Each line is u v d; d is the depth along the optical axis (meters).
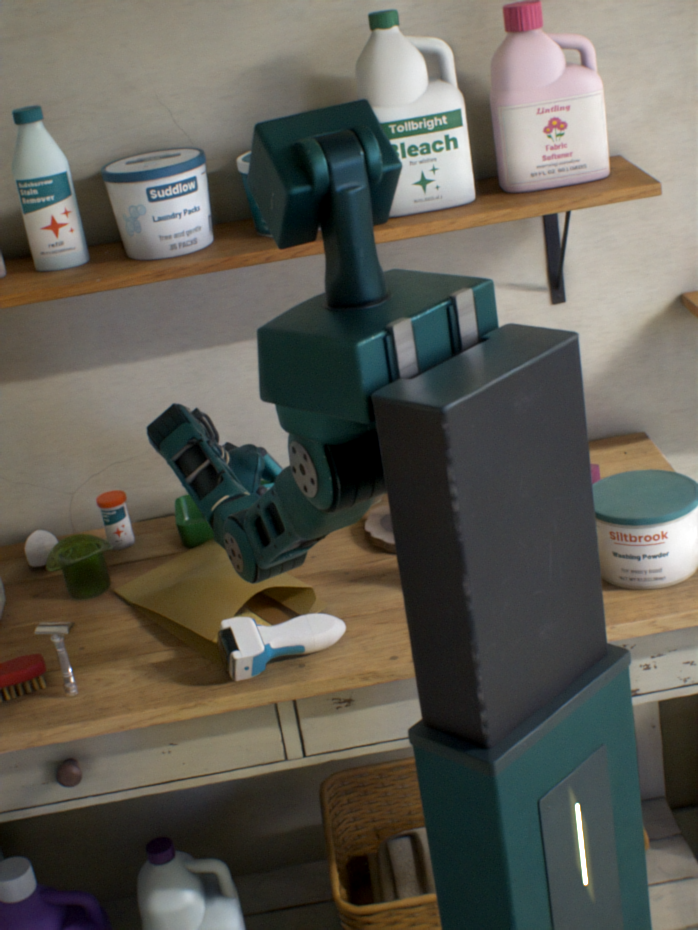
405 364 1.349
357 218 1.373
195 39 2.150
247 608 2.053
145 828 2.654
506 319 2.360
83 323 2.293
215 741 1.920
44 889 2.289
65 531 2.421
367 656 1.896
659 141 2.276
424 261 2.310
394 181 1.401
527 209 2.069
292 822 2.681
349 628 1.971
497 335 1.413
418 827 2.513
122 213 2.085
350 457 1.475
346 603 2.037
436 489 1.303
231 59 2.165
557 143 2.109
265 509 1.702
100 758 1.912
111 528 2.298
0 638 2.096
